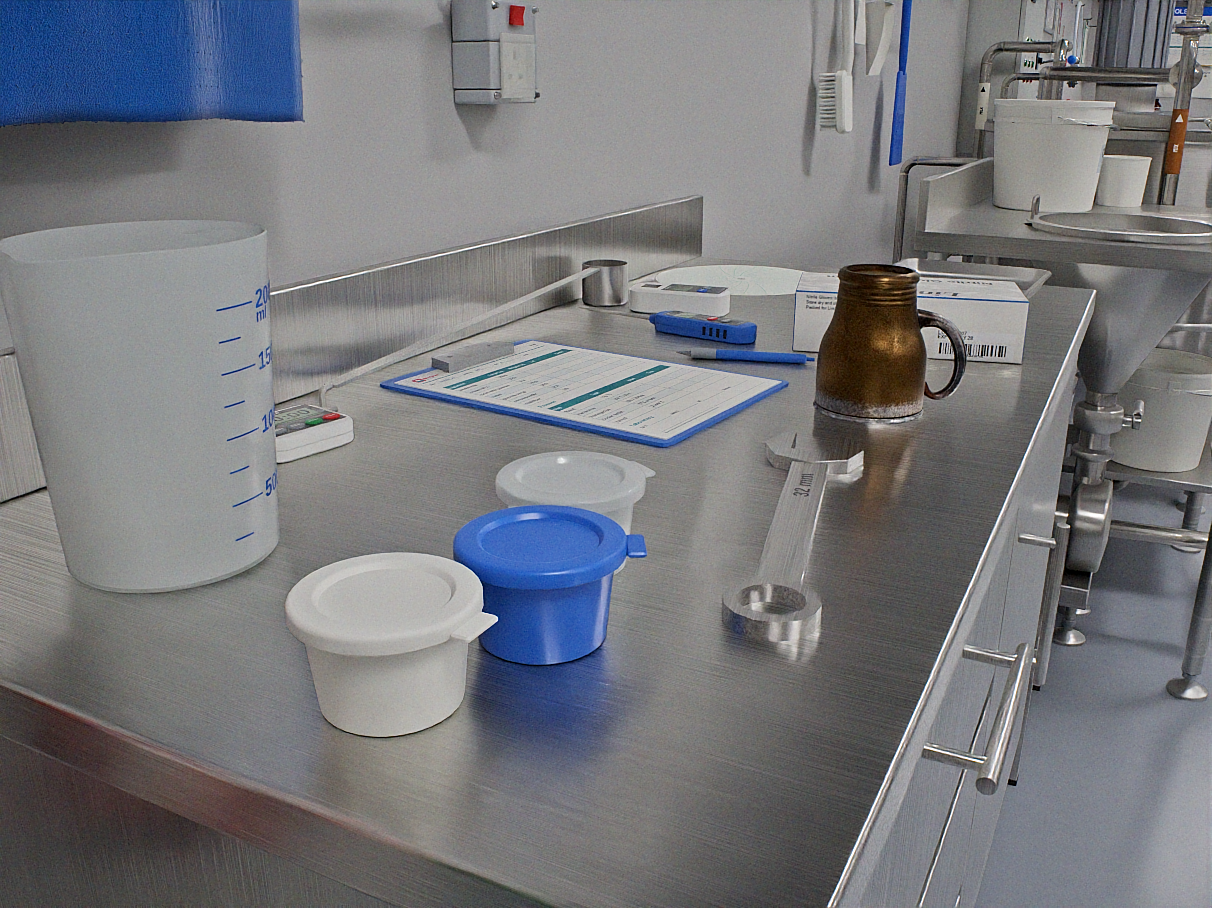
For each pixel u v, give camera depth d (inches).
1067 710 82.76
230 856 18.44
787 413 36.27
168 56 27.63
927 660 20.64
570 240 53.80
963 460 31.75
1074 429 112.66
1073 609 92.26
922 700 19.33
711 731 18.37
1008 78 143.30
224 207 35.58
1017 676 26.51
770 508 28.11
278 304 36.39
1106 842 67.94
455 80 45.54
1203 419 98.26
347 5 39.24
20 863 22.30
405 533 26.49
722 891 14.66
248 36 30.70
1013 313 42.25
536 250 51.01
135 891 20.35
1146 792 72.81
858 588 23.63
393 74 42.18
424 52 43.68
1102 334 84.14
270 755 17.63
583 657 20.76
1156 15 116.36
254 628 21.79
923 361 35.28
